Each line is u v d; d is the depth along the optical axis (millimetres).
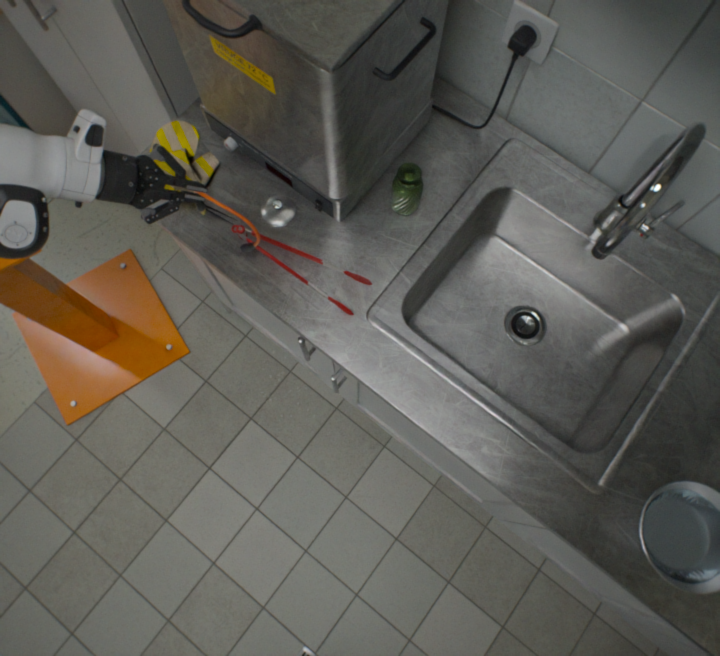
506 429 970
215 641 1674
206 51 860
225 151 1118
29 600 1699
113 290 1968
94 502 1781
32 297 1462
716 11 742
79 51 1226
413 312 1196
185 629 1682
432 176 1108
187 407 1869
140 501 1783
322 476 1813
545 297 1220
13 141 741
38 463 1812
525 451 960
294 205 1080
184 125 1131
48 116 1723
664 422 977
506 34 964
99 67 1223
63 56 1340
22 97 1613
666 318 1081
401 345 1007
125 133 1547
